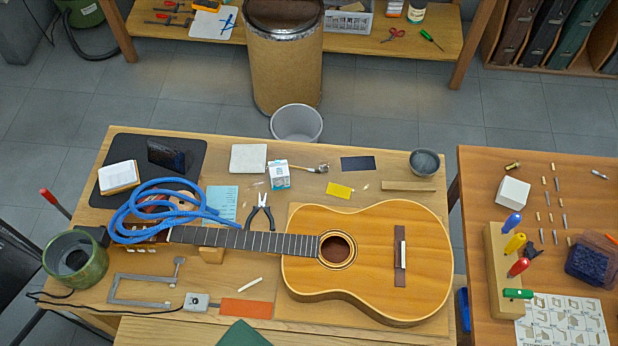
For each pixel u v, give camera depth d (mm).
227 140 1615
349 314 1295
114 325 1620
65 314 1461
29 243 1799
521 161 1591
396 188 1507
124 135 1613
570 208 1498
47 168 2531
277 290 1330
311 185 1526
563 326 1300
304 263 1272
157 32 2820
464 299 1998
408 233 1326
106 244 1379
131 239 1291
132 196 1421
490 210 1489
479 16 2394
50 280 1343
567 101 2850
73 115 2725
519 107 2818
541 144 2675
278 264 1381
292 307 1303
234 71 2932
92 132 2663
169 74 2909
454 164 2591
